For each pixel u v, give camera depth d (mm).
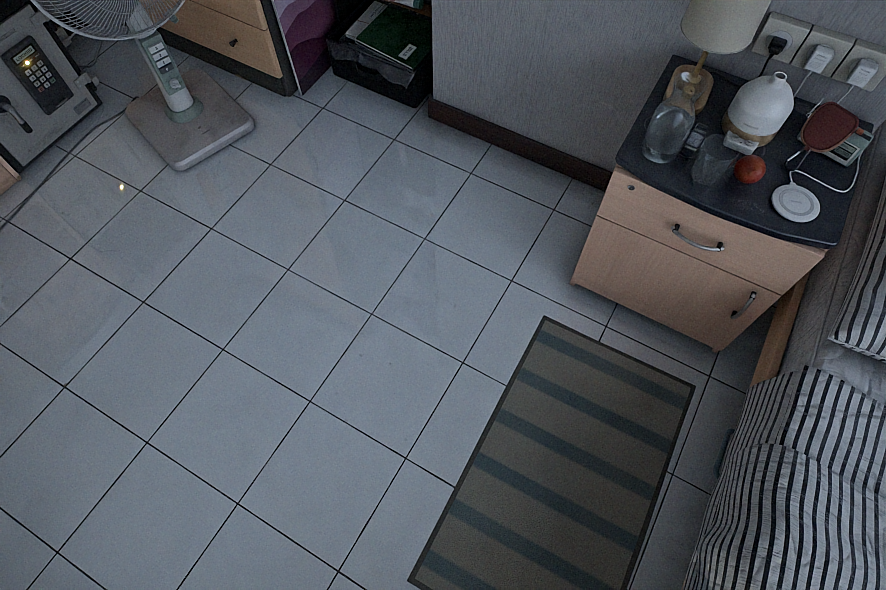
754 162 1129
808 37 1194
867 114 1278
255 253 1766
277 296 1694
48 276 1731
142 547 1373
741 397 1541
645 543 1371
